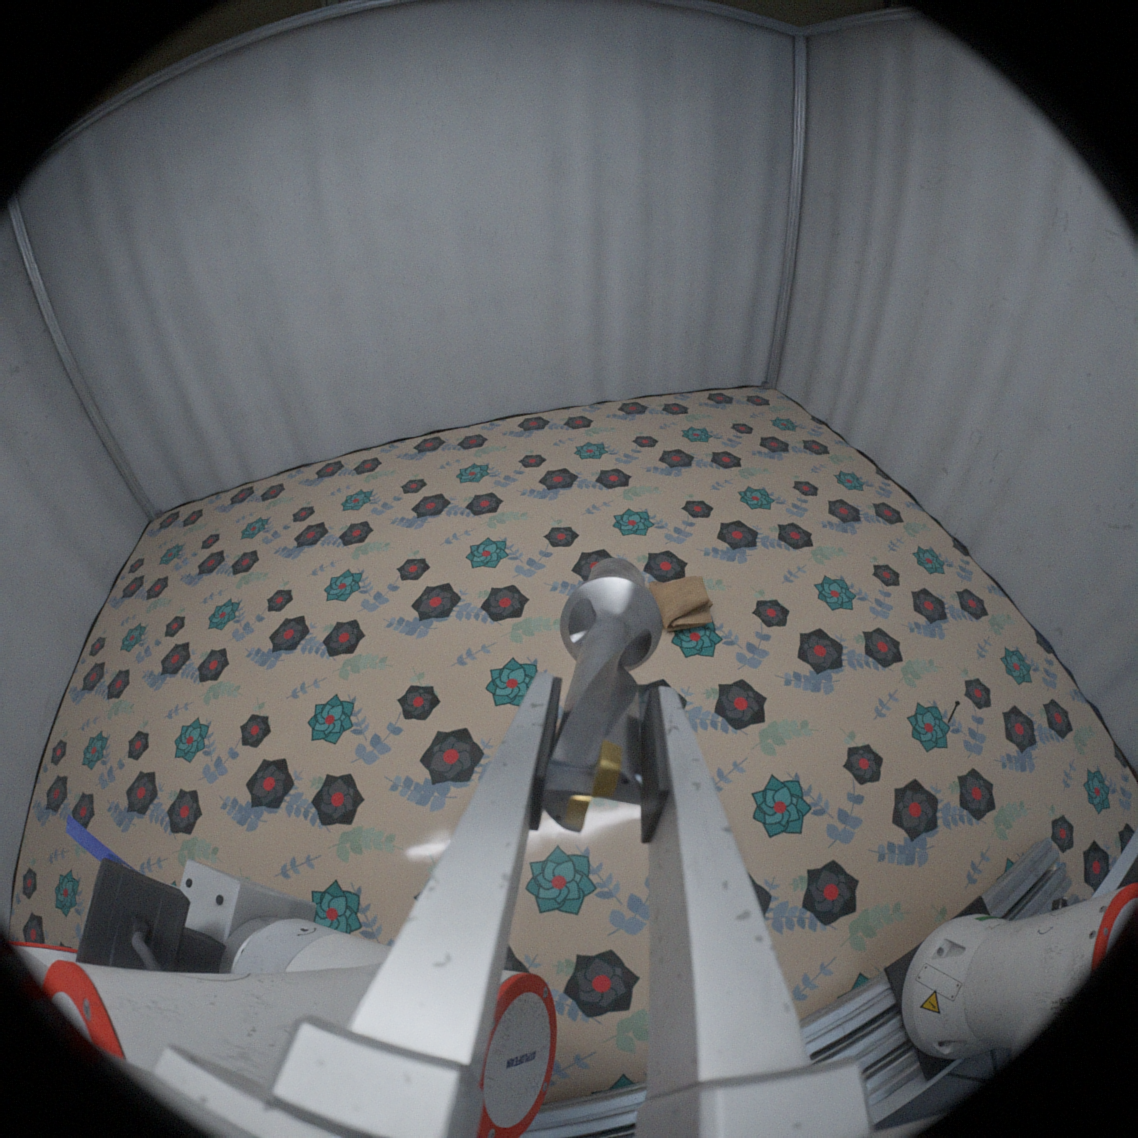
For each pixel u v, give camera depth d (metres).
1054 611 0.474
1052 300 0.345
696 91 0.584
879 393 0.790
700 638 0.582
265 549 0.779
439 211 0.695
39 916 0.253
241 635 0.629
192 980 0.064
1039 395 0.433
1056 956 0.111
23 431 0.482
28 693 0.447
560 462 0.898
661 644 0.581
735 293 0.950
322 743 0.500
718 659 0.557
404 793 0.457
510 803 0.068
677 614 0.572
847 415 0.908
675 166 0.713
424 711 0.531
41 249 0.399
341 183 0.606
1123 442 0.302
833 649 0.548
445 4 0.389
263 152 0.505
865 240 0.656
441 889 0.051
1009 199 0.331
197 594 0.704
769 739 0.473
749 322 1.009
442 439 1.008
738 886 0.054
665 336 1.002
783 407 1.049
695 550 0.699
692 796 0.072
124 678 0.567
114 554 0.769
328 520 0.824
